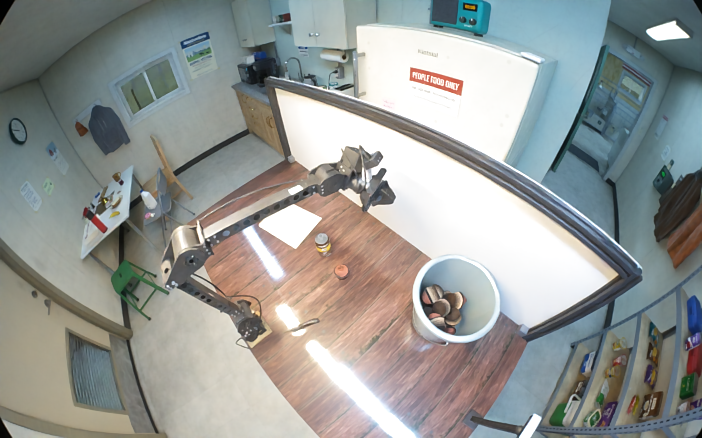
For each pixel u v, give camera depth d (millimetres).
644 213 1252
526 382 1148
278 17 1853
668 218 718
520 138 682
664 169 876
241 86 2679
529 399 1058
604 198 2261
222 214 1238
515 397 1098
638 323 590
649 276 864
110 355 1029
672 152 784
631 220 1516
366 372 717
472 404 597
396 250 1038
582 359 1050
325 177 571
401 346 770
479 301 692
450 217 766
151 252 2051
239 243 1100
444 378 676
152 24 1440
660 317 538
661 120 1002
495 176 506
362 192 627
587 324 1292
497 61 455
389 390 670
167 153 2668
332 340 798
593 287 416
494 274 739
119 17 1033
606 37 1259
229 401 1199
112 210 1491
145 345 1382
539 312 636
